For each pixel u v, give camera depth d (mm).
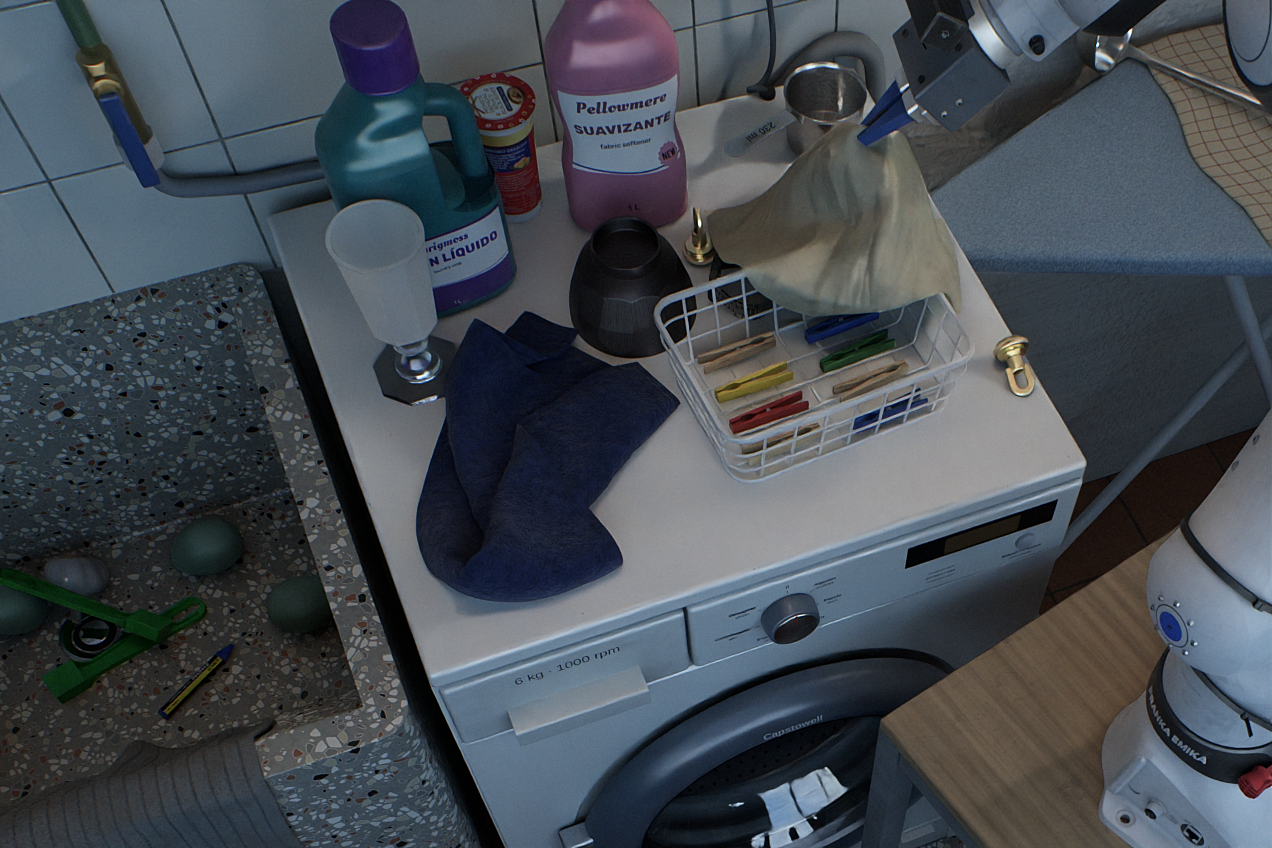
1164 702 1061
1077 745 1200
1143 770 1118
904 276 1182
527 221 1291
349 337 1227
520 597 1113
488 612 1124
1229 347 2190
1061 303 1922
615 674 1202
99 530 1528
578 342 1238
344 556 1219
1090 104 1493
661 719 1317
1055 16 1037
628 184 1239
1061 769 1190
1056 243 1411
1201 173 1461
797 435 1199
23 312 1299
